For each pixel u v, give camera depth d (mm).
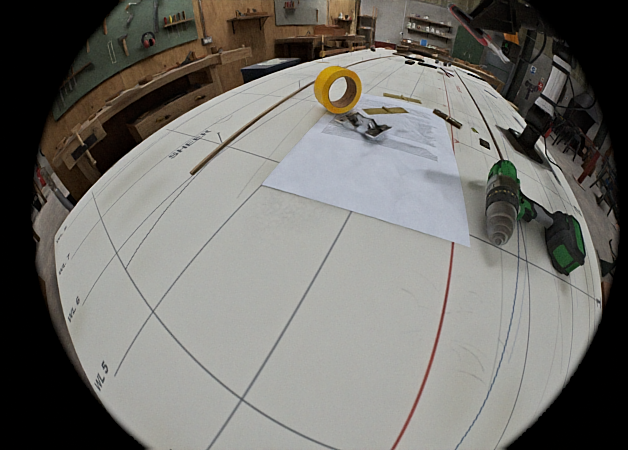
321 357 153
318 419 116
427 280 199
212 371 136
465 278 198
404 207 264
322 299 188
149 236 227
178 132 432
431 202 271
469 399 112
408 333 165
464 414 102
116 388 87
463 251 221
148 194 282
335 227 244
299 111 471
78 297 141
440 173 316
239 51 1618
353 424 112
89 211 254
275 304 184
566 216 184
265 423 110
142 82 1029
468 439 80
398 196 277
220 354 147
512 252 216
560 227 181
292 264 212
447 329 163
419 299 186
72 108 651
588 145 2668
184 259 209
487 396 108
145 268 195
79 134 594
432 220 250
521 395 92
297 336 165
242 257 215
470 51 3648
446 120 471
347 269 209
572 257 150
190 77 1686
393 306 183
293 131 399
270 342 160
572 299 147
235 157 341
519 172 348
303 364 148
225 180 300
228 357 147
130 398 87
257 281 198
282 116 452
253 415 114
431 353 150
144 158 362
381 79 736
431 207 265
